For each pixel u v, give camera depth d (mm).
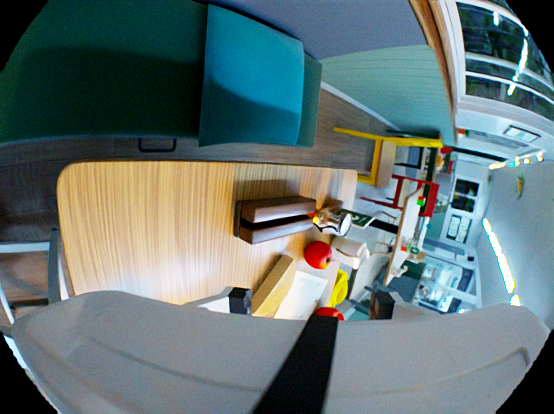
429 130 2647
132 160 239
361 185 2671
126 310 76
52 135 333
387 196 3652
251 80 550
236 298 118
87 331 56
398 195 2487
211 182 326
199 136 556
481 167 6472
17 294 512
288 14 584
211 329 72
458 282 5224
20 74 211
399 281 4262
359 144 2389
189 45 498
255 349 62
